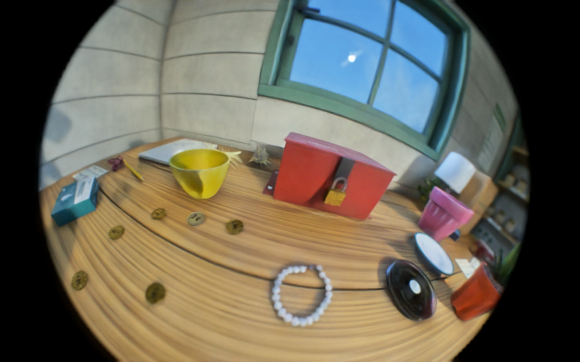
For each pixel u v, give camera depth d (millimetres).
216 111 437
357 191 218
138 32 158
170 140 417
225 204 203
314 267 139
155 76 345
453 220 170
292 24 307
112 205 111
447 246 195
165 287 75
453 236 222
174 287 79
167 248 108
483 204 189
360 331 73
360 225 232
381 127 382
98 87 137
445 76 260
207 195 192
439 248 172
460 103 245
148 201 151
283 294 105
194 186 162
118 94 224
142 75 284
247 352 52
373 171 197
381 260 159
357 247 179
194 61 344
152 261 88
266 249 150
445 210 187
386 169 197
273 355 54
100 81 135
